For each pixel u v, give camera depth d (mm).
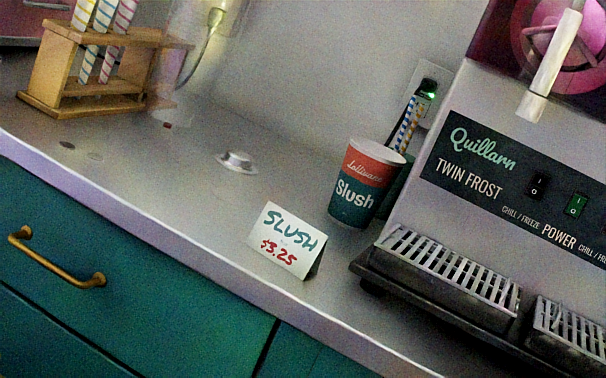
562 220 881
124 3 1099
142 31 1210
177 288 853
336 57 1429
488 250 922
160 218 836
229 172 1101
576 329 825
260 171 1170
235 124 1400
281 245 847
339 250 969
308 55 1450
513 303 825
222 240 848
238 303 826
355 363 782
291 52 1462
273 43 1473
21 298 956
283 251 844
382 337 768
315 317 774
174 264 849
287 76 1473
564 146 866
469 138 909
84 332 919
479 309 805
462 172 919
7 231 942
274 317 812
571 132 861
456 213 931
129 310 885
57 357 945
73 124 1026
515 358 850
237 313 828
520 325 865
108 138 1029
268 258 851
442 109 917
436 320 870
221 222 899
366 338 757
